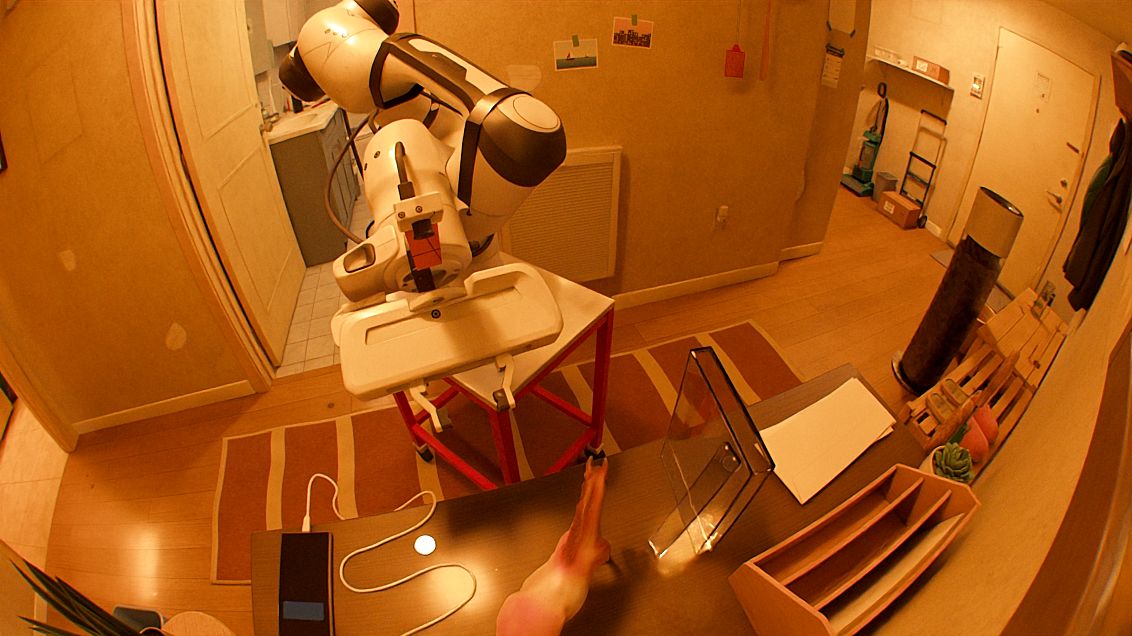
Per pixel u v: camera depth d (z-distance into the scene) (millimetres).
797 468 495
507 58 1181
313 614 347
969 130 2128
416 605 382
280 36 2113
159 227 1032
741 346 1817
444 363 364
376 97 425
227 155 1333
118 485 1113
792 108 1600
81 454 1164
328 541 420
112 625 273
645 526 460
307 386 1651
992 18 1401
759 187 1832
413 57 380
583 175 1487
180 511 1115
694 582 403
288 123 2161
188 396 1467
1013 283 2086
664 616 376
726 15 1254
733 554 424
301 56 431
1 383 1095
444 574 413
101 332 1095
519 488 501
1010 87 1564
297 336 1890
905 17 2217
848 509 432
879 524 414
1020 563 117
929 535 331
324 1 2517
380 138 399
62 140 616
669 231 1831
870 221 2867
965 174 2312
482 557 432
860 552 391
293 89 505
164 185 954
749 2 1231
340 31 401
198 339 1349
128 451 1260
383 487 1319
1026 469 287
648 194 1678
